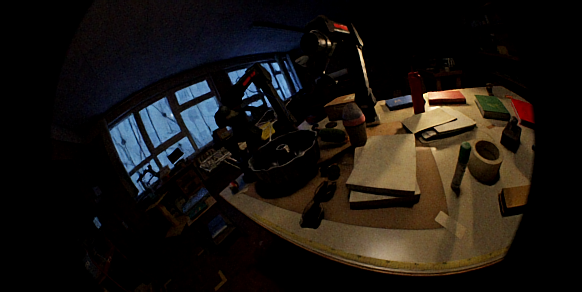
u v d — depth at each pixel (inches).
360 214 8.94
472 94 9.96
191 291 19.64
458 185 4.73
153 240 49.14
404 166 8.84
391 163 9.98
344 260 6.24
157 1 18.14
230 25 75.93
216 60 123.69
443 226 3.92
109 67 20.88
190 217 32.20
